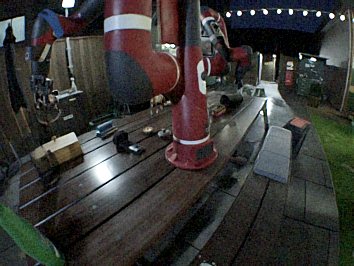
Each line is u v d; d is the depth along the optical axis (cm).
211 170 48.4
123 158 56.5
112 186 42.5
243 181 136.5
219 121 86.5
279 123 261.5
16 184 117.4
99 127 73.6
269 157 96.4
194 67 40.1
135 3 20.3
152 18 301.6
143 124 87.7
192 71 40.6
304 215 86.5
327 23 342.4
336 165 129.4
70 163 52.8
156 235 28.5
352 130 200.1
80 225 28.4
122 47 24.1
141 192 40.7
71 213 31.2
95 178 45.5
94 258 21.2
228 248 46.3
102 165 52.3
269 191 70.6
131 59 25.8
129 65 26.3
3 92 128.0
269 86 734.0
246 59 75.6
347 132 205.6
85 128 237.8
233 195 122.5
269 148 106.9
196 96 43.9
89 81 266.9
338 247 46.7
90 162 53.9
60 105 189.2
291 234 75.4
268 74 956.1
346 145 163.5
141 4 21.1
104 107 314.3
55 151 49.7
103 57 273.8
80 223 28.9
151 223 31.3
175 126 49.5
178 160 52.7
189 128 46.6
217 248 47.1
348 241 45.7
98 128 73.1
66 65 216.4
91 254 21.9
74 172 47.7
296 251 61.7
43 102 39.5
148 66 28.8
